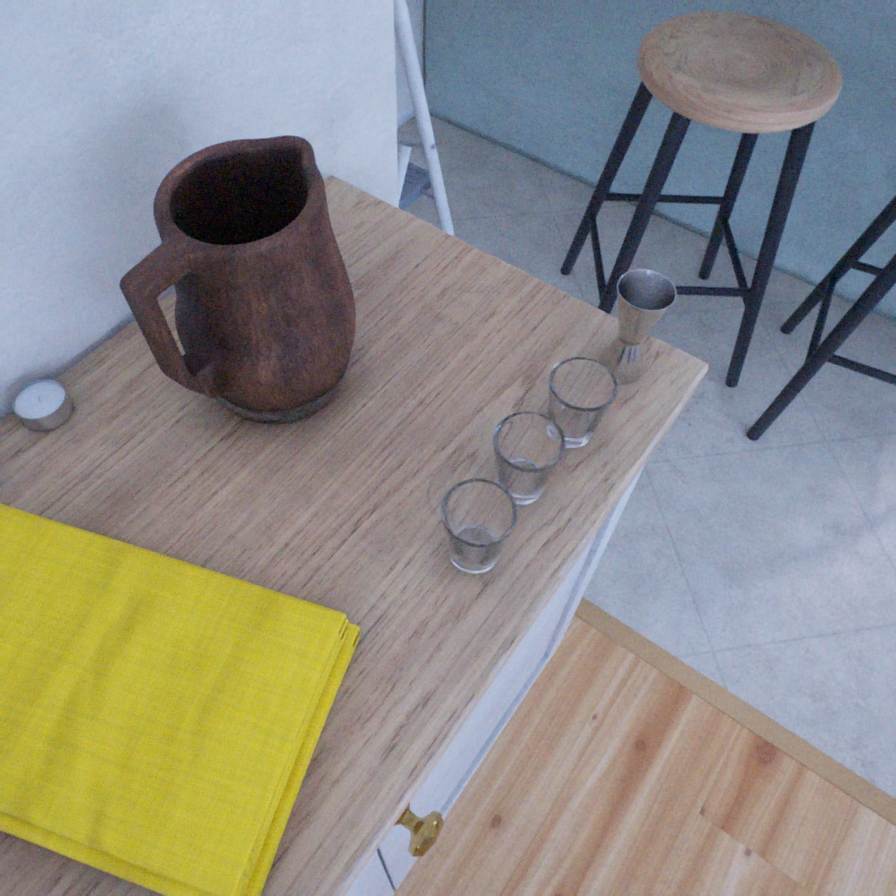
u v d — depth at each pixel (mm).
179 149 600
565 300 666
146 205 602
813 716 1272
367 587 508
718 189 1838
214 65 586
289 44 639
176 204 480
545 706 1271
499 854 1145
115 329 643
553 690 1287
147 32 525
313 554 521
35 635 432
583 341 639
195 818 382
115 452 564
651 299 575
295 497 546
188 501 542
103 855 386
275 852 416
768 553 1443
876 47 1442
